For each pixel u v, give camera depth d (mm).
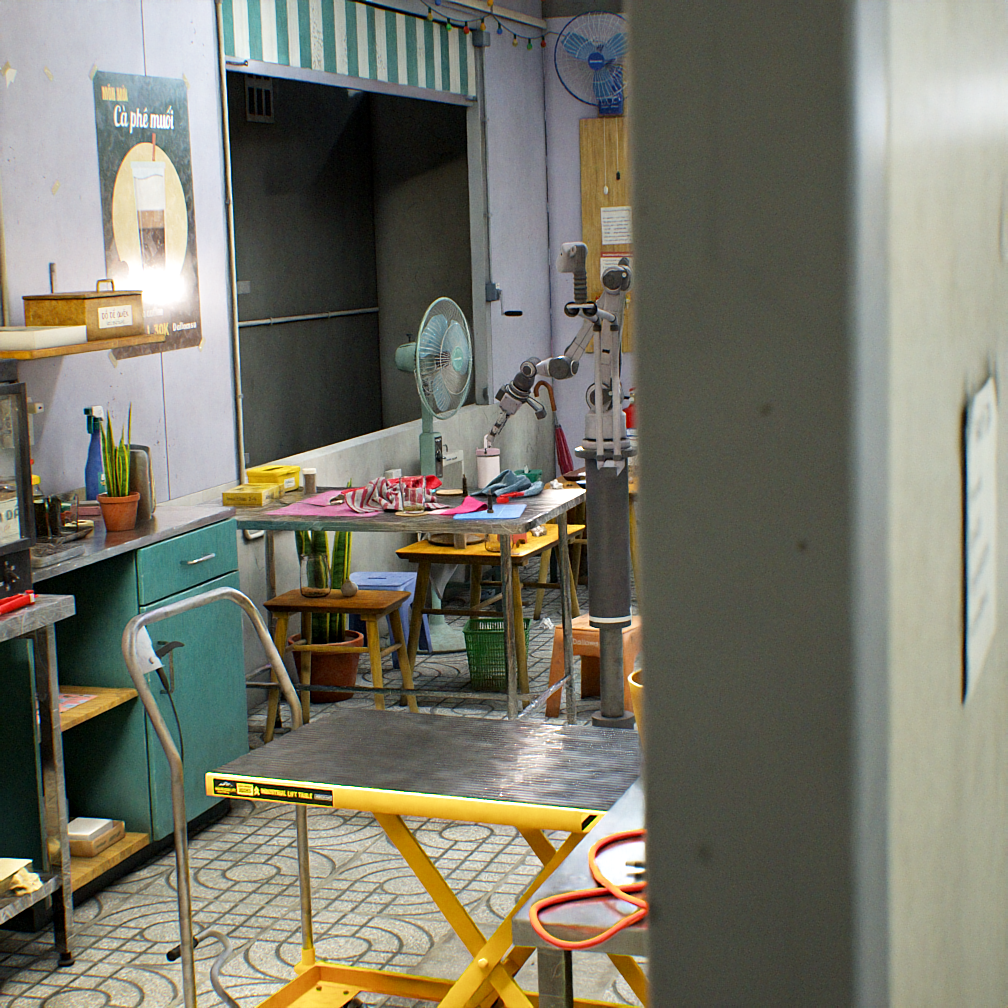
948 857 736
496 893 4414
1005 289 975
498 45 8431
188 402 5767
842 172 486
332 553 6260
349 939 4156
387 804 3022
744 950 524
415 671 6664
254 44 6179
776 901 519
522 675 6028
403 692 5512
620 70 8889
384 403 9608
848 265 489
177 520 4834
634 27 497
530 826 2926
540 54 9007
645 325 508
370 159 9425
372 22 7106
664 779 524
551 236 9165
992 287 896
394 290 9505
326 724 3435
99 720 4660
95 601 4615
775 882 519
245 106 8121
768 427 501
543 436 9140
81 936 4225
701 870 525
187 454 5766
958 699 765
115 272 5348
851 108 484
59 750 3997
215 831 4941
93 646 4635
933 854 683
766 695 512
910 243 592
